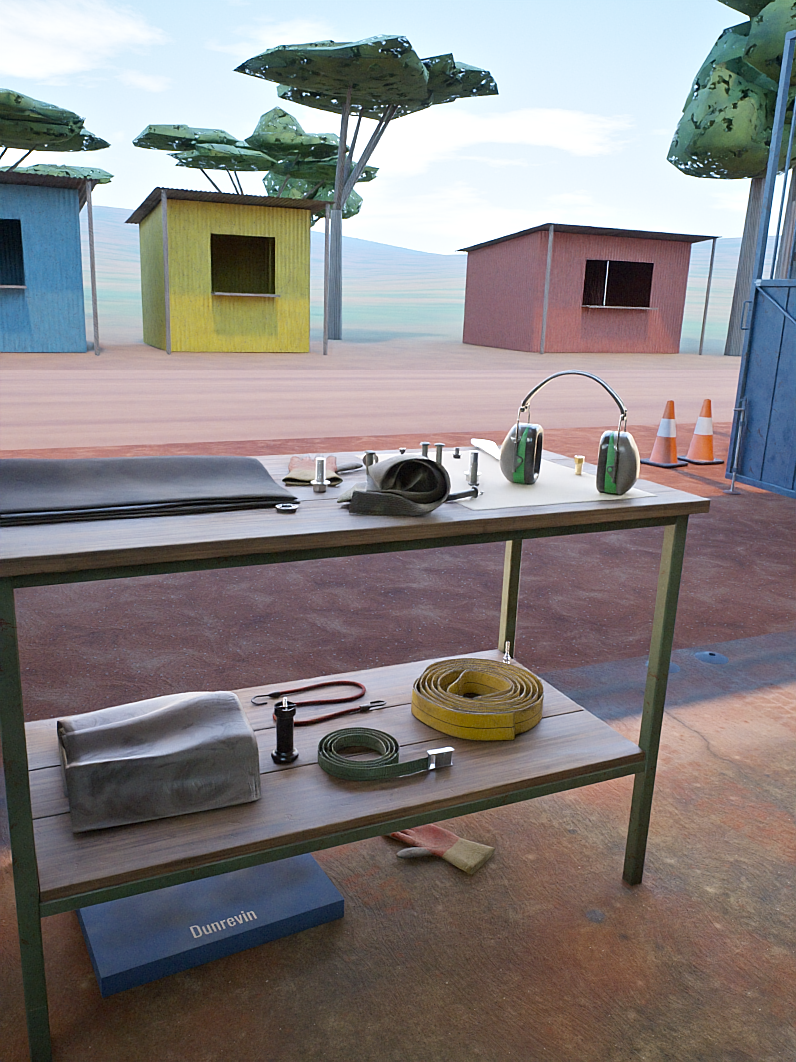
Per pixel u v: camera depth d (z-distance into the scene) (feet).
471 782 5.176
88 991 4.824
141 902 5.337
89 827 4.559
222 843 4.520
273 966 5.053
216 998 4.810
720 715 8.358
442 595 11.452
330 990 4.896
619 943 5.339
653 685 5.503
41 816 4.690
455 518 4.502
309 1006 4.781
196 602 10.856
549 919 5.522
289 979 4.962
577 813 6.674
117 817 4.656
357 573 12.211
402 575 12.200
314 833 4.688
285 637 9.874
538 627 10.468
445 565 12.725
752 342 17.761
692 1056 4.557
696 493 18.224
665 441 20.977
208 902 5.360
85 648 9.371
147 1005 4.746
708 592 11.982
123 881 4.283
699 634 10.444
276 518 4.367
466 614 10.803
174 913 5.255
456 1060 4.479
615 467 5.038
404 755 5.449
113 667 8.936
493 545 13.843
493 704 5.786
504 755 5.495
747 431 18.037
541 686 6.113
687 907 5.681
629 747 5.654
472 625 10.451
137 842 4.502
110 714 5.384
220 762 4.944
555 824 6.523
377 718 5.909
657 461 21.089
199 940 5.046
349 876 5.855
